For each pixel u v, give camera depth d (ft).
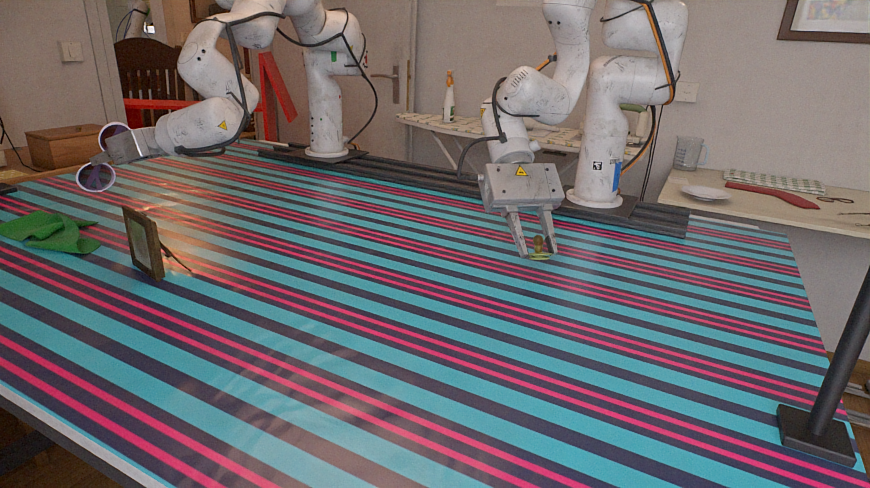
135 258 2.704
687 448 1.676
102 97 7.178
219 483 1.471
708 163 7.082
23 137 6.469
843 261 6.697
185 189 3.996
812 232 6.759
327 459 1.570
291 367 1.982
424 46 8.529
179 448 1.585
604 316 2.448
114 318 2.250
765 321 2.469
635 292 2.694
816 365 2.145
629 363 2.101
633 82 3.412
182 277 2.634
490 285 2.698
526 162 2.923
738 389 1.973
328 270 2.781
